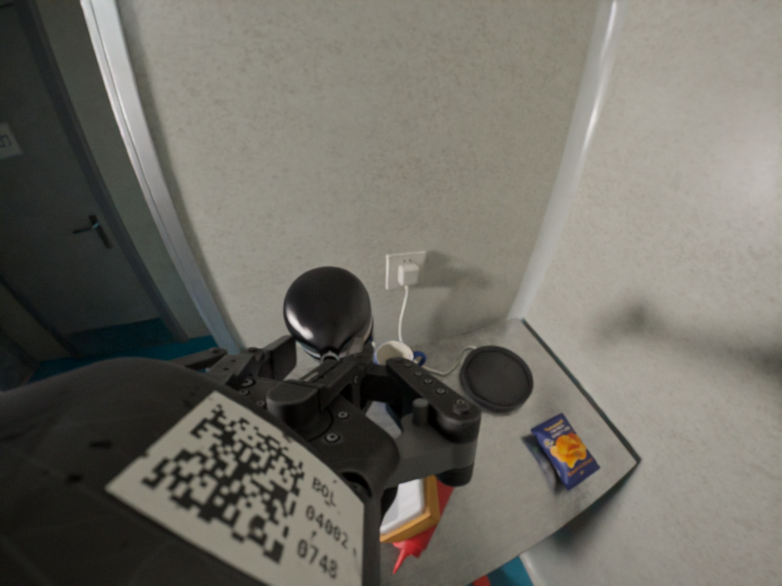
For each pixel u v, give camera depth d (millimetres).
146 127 243
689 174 283
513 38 315
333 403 73
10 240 797
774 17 124
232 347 517
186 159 292
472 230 541
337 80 301
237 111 282
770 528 169
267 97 285
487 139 422
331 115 329
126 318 1368
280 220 401
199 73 236
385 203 444
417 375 95
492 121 402
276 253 433
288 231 417
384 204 445
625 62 319
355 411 70
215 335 483
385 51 292
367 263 509
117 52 180
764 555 166
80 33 548
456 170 444
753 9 138
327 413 67
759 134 182
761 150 185
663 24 239
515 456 425
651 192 351
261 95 281
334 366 89
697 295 302
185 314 1563
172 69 220
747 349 232
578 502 340
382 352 549
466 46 311
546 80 373
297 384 66
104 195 929
